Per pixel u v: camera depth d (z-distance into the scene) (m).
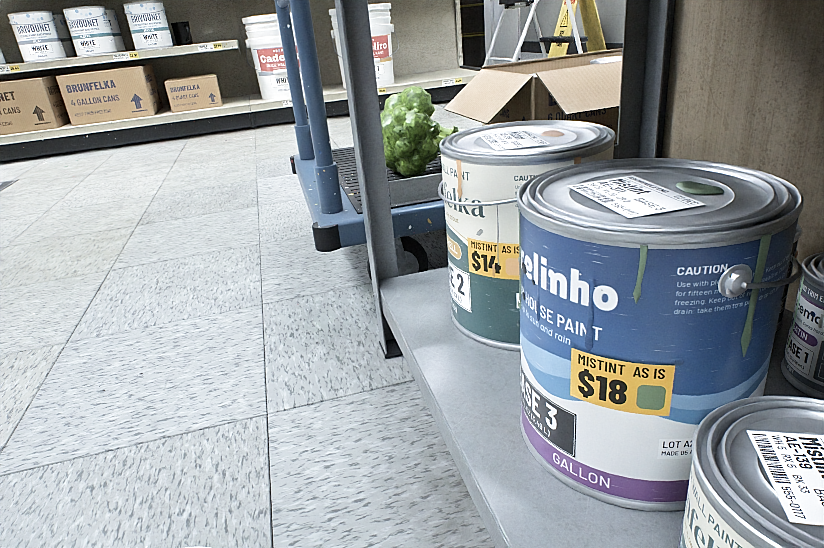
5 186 2.033
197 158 2.169
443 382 0.522
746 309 0.313
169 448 0.628
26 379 0.793
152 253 1.225
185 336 0.863
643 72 0.726
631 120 0.748
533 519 0.373
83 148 2.562
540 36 3.301
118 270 1.150
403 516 0.510
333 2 3.005
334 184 0.807
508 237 0.511
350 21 0.618
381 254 0.732
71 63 2.460
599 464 0.371
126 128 2.539
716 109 0.642
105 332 0.903
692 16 0.651
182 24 2.721
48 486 0.591
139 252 1.239
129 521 0.537
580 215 0.341
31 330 0.935
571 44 4.711
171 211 1.517
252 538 0.504
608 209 0.345
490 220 0.513
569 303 0.340
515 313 0.541
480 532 0.487
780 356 0.508
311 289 0.975
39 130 2.490
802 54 0.529
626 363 0.329
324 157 0.791
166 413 0.688
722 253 0.294
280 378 0.733
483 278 0.543
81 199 1.743
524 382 0.417
